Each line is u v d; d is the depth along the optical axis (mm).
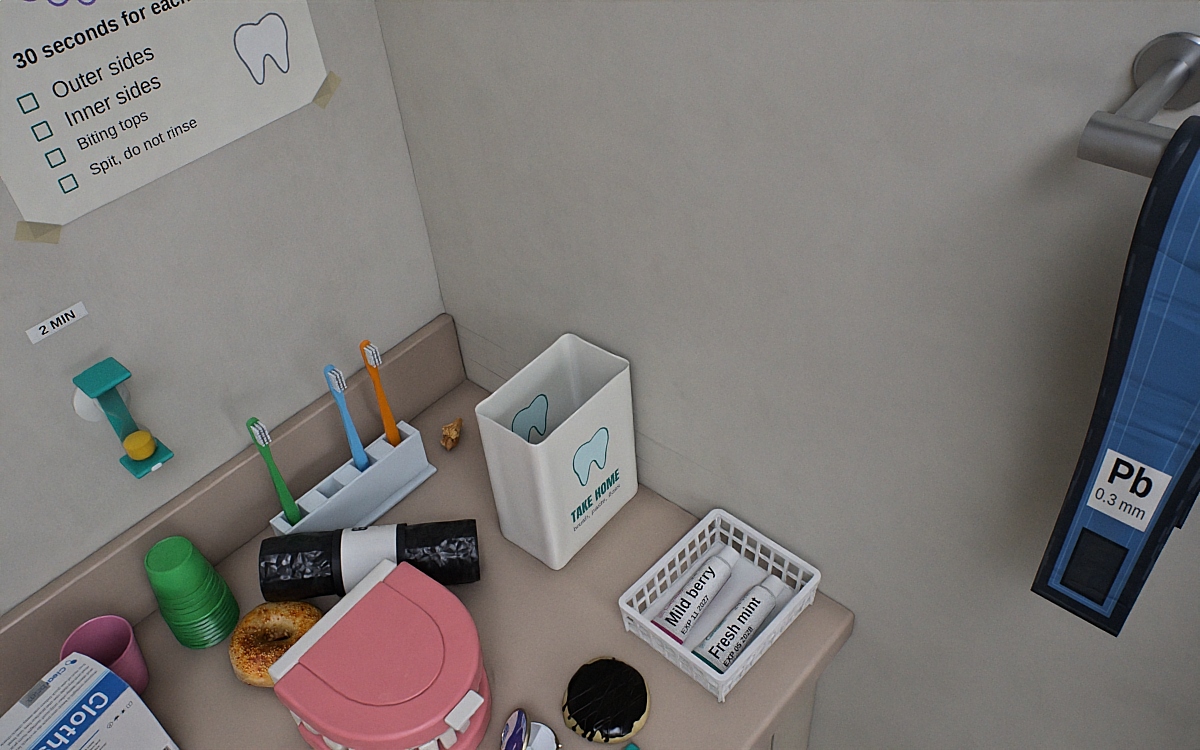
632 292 894
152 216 849
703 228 782
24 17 711
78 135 773
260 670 915
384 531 961
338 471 1044
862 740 1047
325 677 820
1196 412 461
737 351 837
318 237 990
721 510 975
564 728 867
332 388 976
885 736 1011
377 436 1147
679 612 928
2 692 910
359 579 944
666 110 740
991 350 653
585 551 1010
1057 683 787
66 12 730
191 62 816
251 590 1015
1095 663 745
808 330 763
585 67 775
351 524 1054
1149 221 428
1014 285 614
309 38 889
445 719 783
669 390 939
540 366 970
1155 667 706
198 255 897
